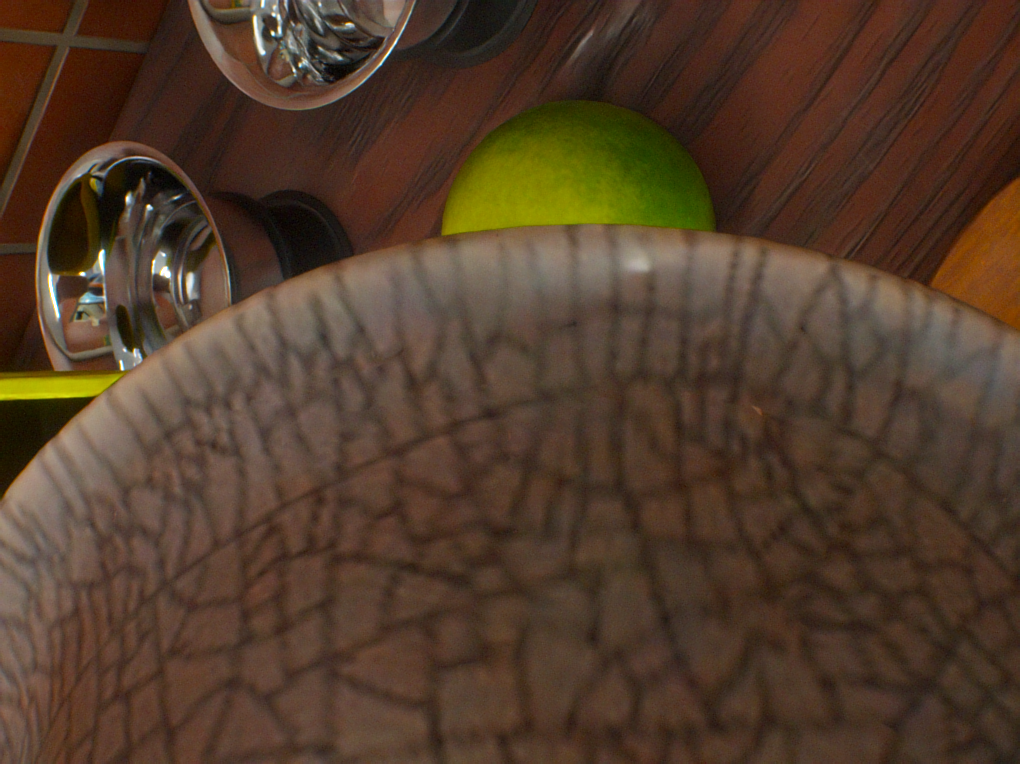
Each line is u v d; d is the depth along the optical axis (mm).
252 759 90
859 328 105
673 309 104
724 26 323
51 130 443
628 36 338
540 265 105
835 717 87
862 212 307
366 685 89
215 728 92
